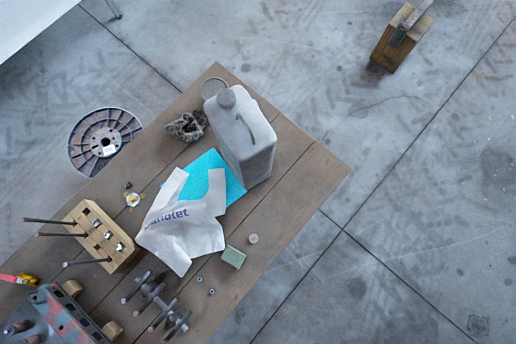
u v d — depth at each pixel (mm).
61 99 1778
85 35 1885
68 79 1810
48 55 1849
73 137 1421
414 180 1670
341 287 1534
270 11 1935
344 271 1552
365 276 1547
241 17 1923
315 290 1529
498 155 1708
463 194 1653
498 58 1860
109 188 838
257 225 816
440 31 1905
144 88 1798
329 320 1496
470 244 1589
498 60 1857
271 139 567
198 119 882
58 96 1783
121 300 712
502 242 1592
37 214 1614
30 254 794
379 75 1827
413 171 1683
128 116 1449
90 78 1812
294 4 1949
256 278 783
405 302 1518
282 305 1512
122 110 1443
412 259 1569
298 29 1903
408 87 1809
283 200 832
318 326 1489
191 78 1816
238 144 562
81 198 831
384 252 1576
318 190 840
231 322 1491
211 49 1865
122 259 749
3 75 1814
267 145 564
